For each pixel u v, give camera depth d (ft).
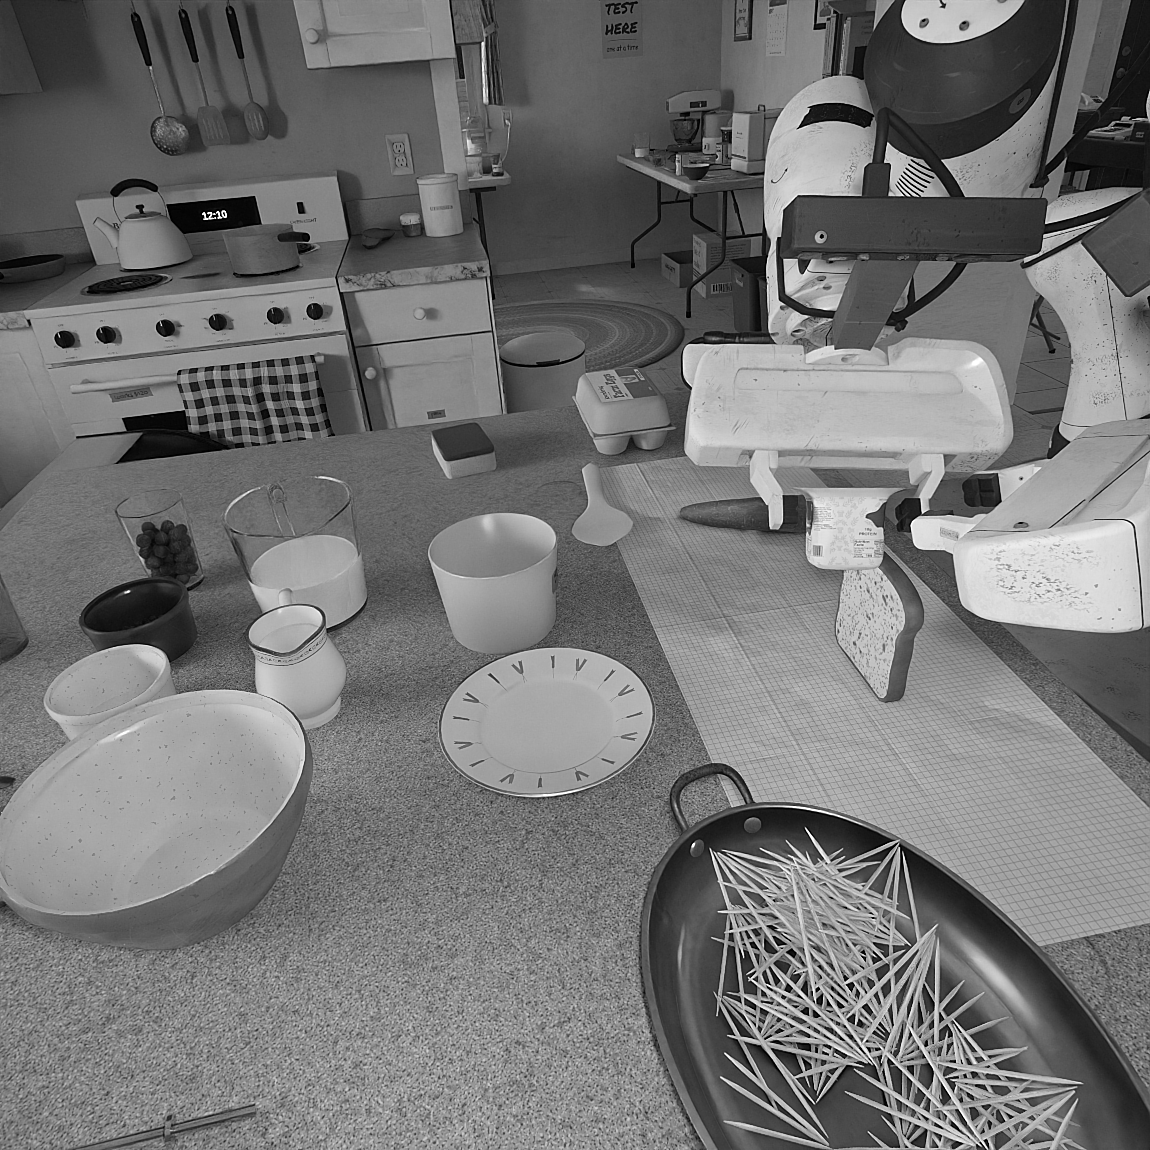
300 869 1.747
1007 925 1.389
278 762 1.795
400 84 8.014
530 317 16.517
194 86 7.743
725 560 2.670
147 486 3.495
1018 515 1.251
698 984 1.465
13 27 7.175
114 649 2.212
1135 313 2.646
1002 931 1.402
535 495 3.169
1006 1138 1.232
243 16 7.532
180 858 1.762
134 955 1.601
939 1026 1.334
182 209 8.029
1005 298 10.283
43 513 3.338
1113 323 2.650
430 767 1.976
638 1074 1.350
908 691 2.082
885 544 2.690
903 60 1.457
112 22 7.395
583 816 1.816
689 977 1.476
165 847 1.790
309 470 3.519
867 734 1.964
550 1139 1.278
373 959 1.558
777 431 1.664
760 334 1.777
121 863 1.732
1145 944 1.478
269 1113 1.339
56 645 2.526
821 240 1.335
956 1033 1.288
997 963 1.410
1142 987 1.414
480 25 7.017
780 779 1.864
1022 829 1.703
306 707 2.041
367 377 7.374
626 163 18.134
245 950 1.593
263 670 2.013
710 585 2.552
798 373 1.712
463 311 7.315
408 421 7.760
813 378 1.707
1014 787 1.798
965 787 1.807
